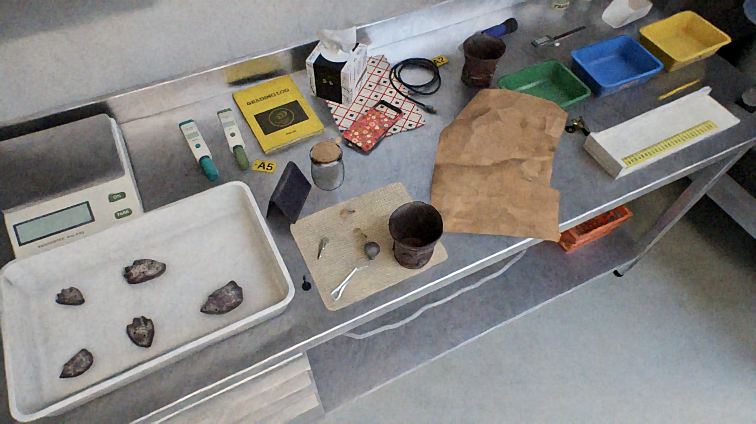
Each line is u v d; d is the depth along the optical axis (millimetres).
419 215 962
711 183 1476
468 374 1765
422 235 998
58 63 1122
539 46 1355
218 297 917
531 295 1744
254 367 877
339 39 1132
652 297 1948
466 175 1079
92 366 866
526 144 1139
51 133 1065
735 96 1281
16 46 1059
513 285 1764
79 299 917
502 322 1686
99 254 971
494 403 1713
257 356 884
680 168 1146
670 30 1401
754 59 1664
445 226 1041
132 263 977
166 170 1111
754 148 1801
